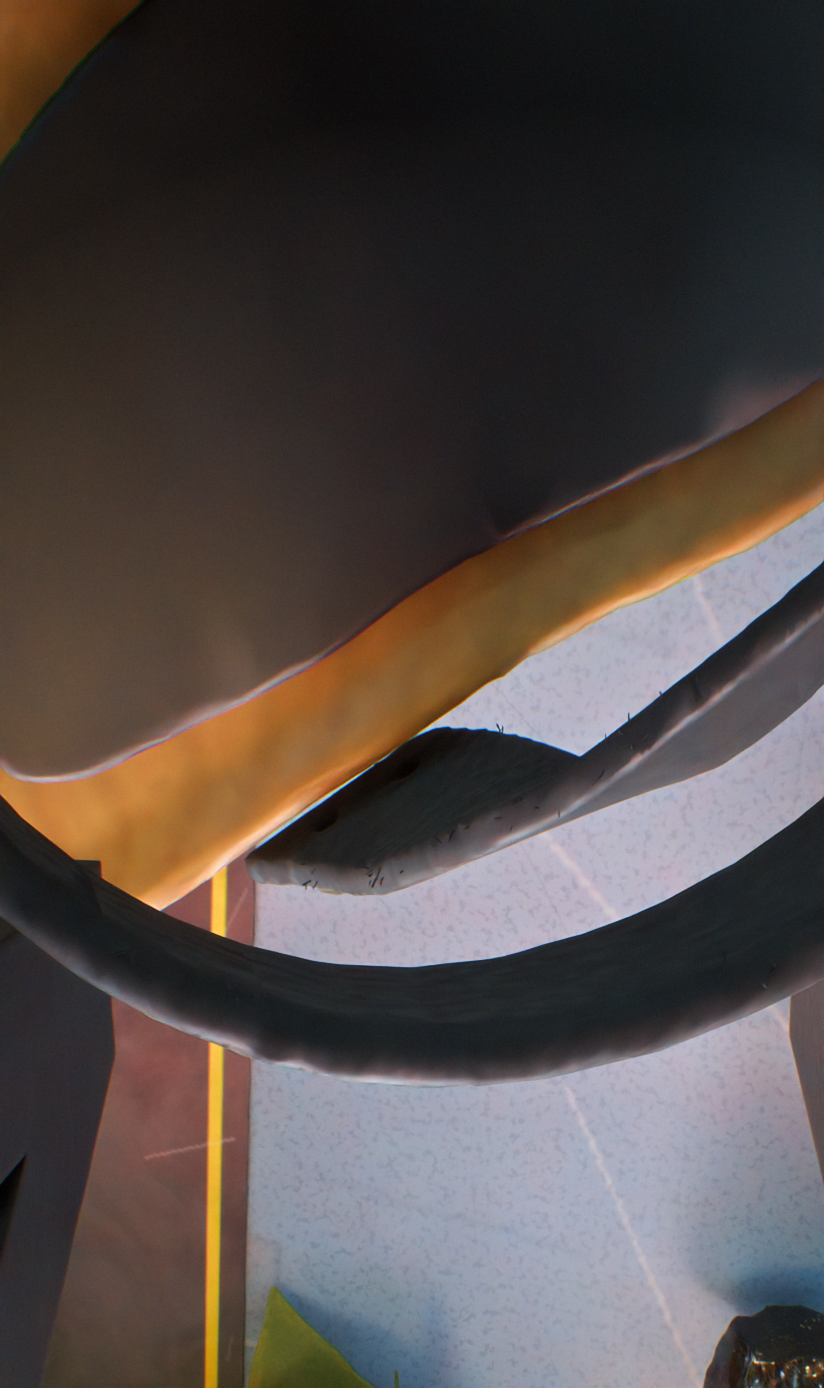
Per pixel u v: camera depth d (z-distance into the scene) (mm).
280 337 162
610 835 436
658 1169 468
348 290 161
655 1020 98
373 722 169
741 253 163
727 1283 478
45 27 158
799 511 167
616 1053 98
